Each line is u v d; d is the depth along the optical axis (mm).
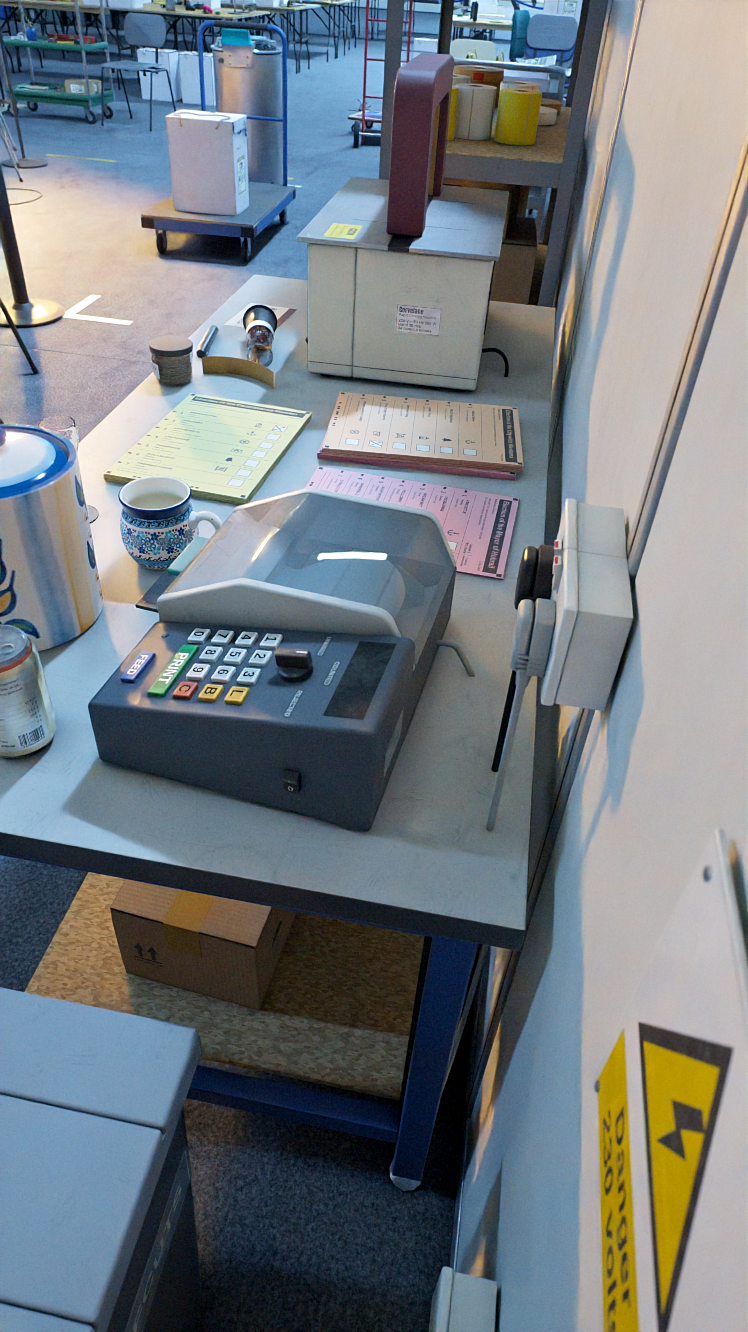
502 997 940
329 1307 1034
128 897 1075
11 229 3413
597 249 1289
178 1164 731
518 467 1229
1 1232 574
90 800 736
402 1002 1153
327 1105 1056
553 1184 521
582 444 1053
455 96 1959
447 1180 1149
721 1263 236
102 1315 553
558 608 565
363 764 665
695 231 545
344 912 689
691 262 543
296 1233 1092
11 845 715
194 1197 1117
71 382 3126
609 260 1077
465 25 9572
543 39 6804
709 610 377
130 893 1079
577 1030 522
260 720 671
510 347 1662
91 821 719
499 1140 805
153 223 4314
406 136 1279
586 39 1723
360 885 684
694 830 349
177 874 698
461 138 2048
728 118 499
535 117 1993
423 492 1185
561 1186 497
